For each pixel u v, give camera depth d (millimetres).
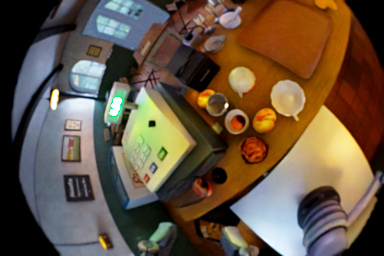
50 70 809
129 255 817
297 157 341
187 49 417
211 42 497
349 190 150
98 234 781
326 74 220
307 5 169
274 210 358
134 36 2582
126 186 1398
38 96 509
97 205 1174
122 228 1173
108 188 1578
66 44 1037
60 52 960
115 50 2354
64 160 1132
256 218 395
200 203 485
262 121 335
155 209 1897
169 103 466
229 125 392
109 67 2588
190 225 1657
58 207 503
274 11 298
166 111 415
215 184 451
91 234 684
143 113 434
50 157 860
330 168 245
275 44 325
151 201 1905
